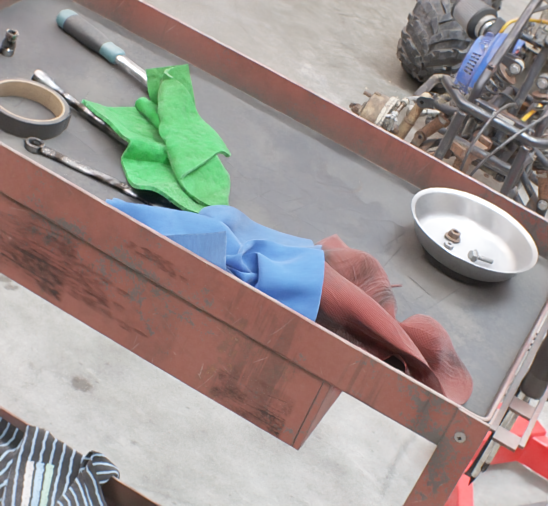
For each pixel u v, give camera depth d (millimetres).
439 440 1255
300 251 1357
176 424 2439
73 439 2314
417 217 1534
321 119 1654
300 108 1659
